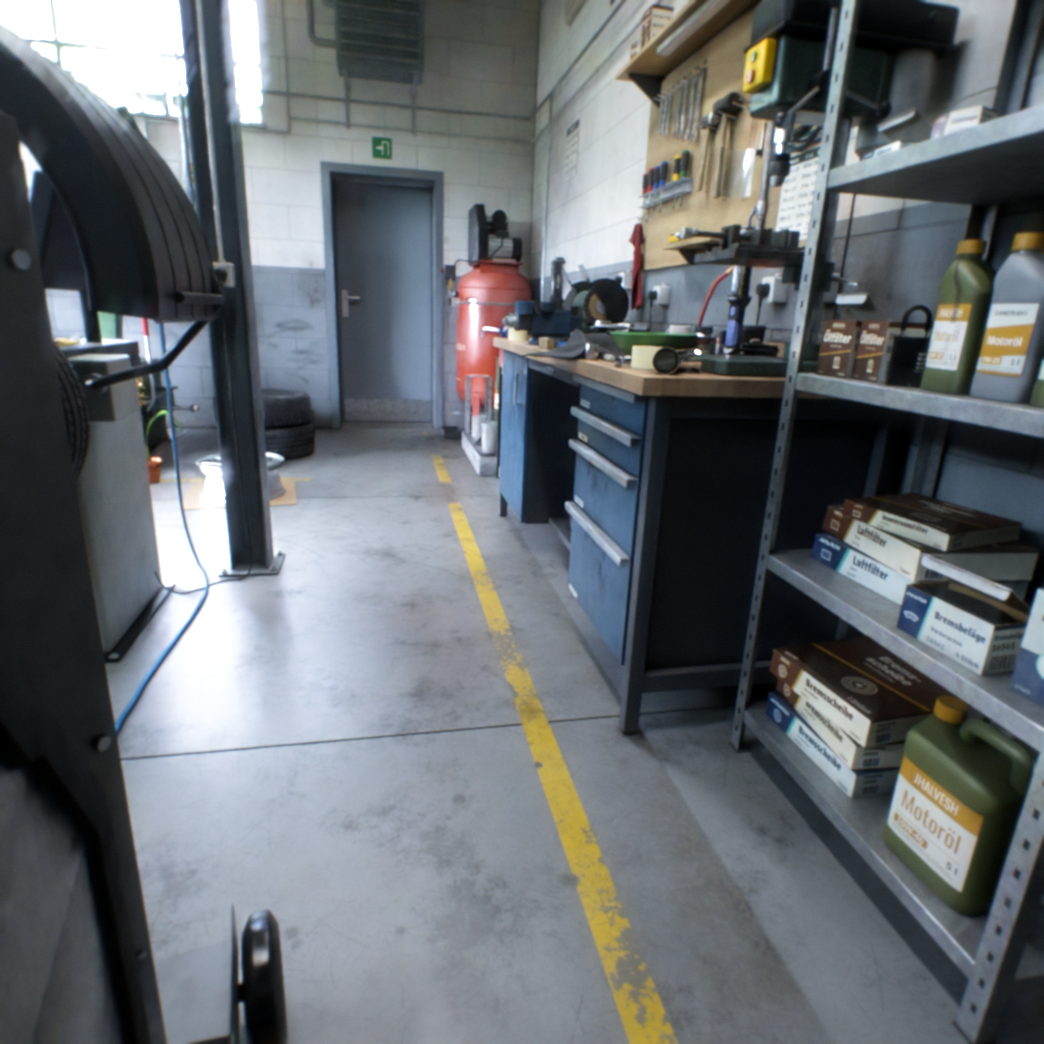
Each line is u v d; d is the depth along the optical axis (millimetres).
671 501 1567
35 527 570
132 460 2151
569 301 3180
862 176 1181
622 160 3487
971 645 1021
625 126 3434
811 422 1581
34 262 544
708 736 1707
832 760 1376
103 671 655
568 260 4530
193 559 2727
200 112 2198
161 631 2125
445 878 1246
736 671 1704
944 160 1029
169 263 1318
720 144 2364
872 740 1291
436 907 1185
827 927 1178
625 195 3456
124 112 1496
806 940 1151
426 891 1216
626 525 1635
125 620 2064
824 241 1540
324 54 4952
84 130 1134
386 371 6039
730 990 1060
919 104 1453
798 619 1745
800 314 1360
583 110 4126
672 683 1674
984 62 1400
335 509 3479
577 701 1837
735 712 1652
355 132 5141
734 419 1538
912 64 1427
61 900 407
